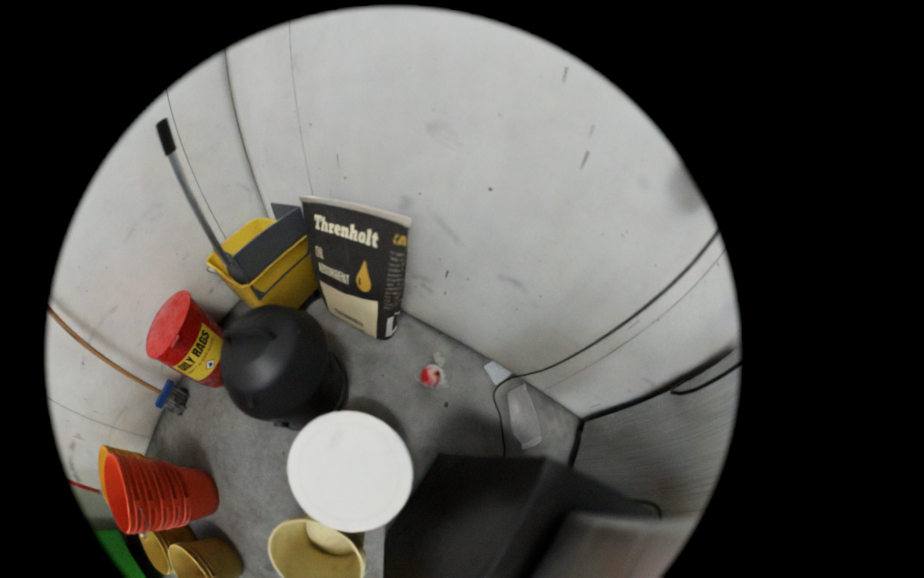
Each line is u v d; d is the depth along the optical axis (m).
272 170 0.579
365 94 0.241
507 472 0.261
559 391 0.765
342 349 0.926
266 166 0.565
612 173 0.140
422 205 0.501
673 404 0.238
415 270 0.741
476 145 0.284
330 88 0.229
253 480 0.664
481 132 0.250
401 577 0.271
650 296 0.241
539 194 0.300
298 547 0.485
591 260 0.327
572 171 0.206
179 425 0.711
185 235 0.521
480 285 0.630
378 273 0.595
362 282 0.649
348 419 0.475
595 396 0.624
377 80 0.196
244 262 0.517
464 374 0.893
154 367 0.613
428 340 0.956
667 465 0.174
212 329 0.687
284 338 0.446
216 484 0.625
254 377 0.406
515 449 0.755
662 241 0.136
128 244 0.268
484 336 0.816
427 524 0.387
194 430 0.716
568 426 0.786
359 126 0.339
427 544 0.311
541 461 0.197
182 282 0.627
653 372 0.336
